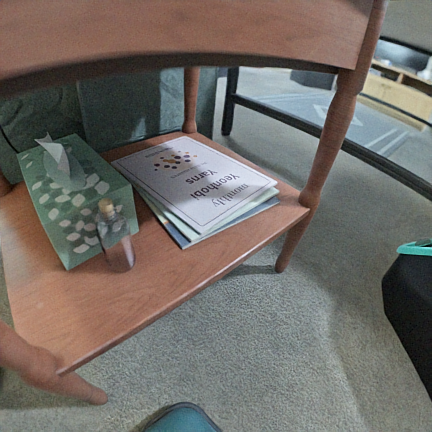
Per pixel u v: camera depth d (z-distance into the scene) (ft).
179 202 1.256
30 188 0.872
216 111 4.850
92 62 0.368
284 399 1.196
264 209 1.356
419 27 2.769
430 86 6.837
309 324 1.588
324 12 0.548
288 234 1.640
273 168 3.204
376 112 7.791
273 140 3.957
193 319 1.554
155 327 1.476
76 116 1.689
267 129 4.335
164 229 1.168
